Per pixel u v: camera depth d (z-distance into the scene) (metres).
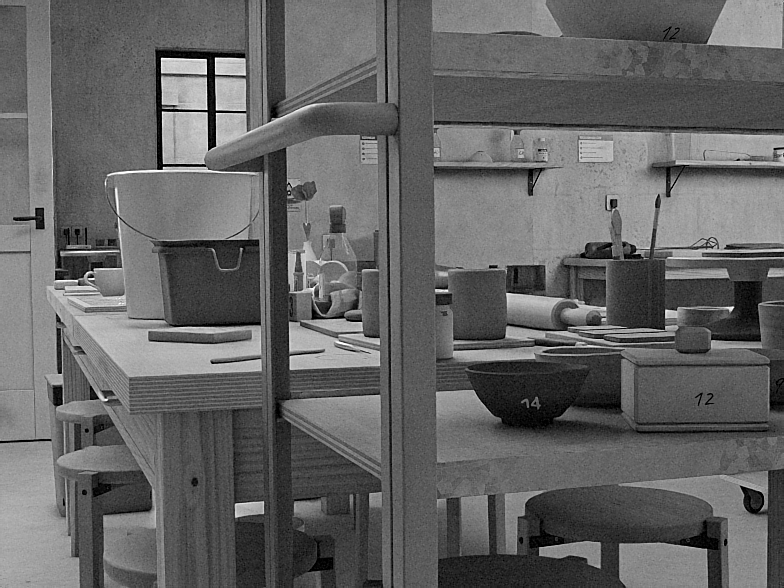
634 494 2.122
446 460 0.871
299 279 2.706
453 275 1.540
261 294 1.221
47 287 3.698
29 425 5.492
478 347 1.501
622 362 1.047
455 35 0.818
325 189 6.035
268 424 1.204
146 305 2.137
